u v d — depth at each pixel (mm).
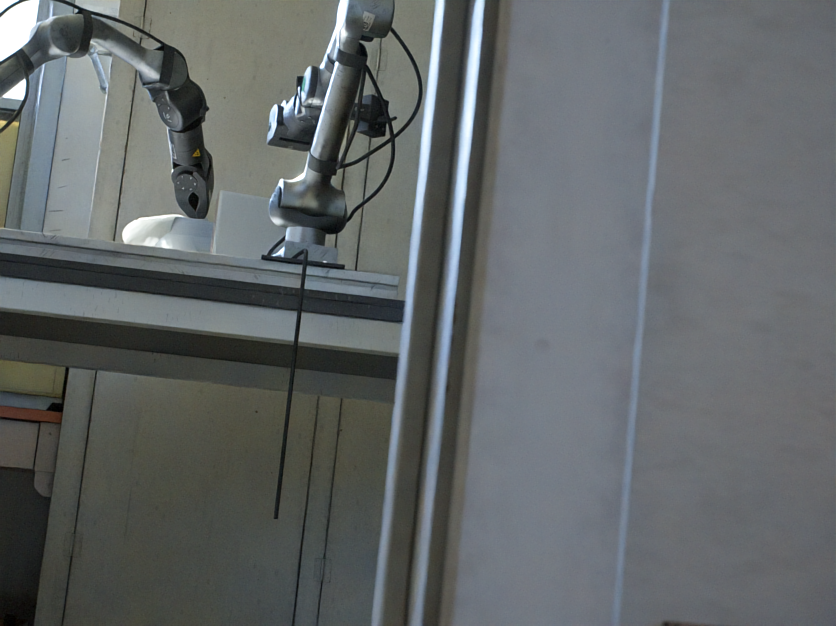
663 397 548
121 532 3250
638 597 537
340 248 3387
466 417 524
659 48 549
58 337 3026
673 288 554
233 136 3395
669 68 565
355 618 3280
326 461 3319
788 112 568
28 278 2251
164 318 2271
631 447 529
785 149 566
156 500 3267
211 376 3123
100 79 3681
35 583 3814
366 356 2798
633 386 531
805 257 561
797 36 573
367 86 3445
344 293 2296
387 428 3344
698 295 555
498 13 560
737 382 552
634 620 536
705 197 560
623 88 545
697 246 557
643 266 538
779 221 562
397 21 3474
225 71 3413
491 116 542
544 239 534
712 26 569
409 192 3422
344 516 3307
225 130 3394
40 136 3953
